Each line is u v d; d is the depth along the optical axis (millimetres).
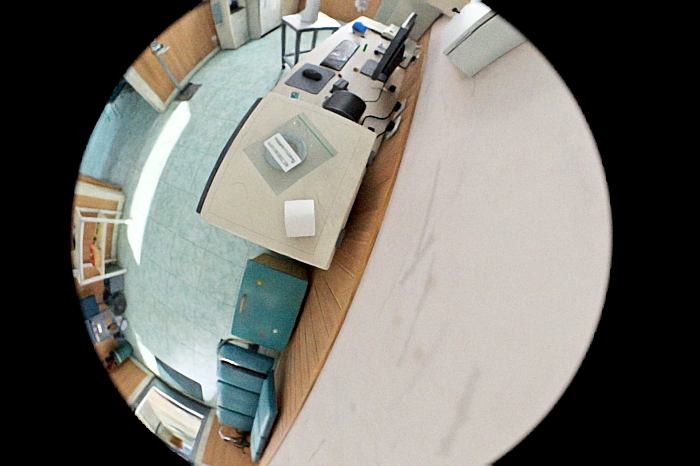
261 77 1175
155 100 630
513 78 87
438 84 333
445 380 114
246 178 365
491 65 124
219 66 1003
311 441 232
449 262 188
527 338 63
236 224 365
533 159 90
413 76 579
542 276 70
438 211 241
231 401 788
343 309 423
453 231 198
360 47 662
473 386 83
